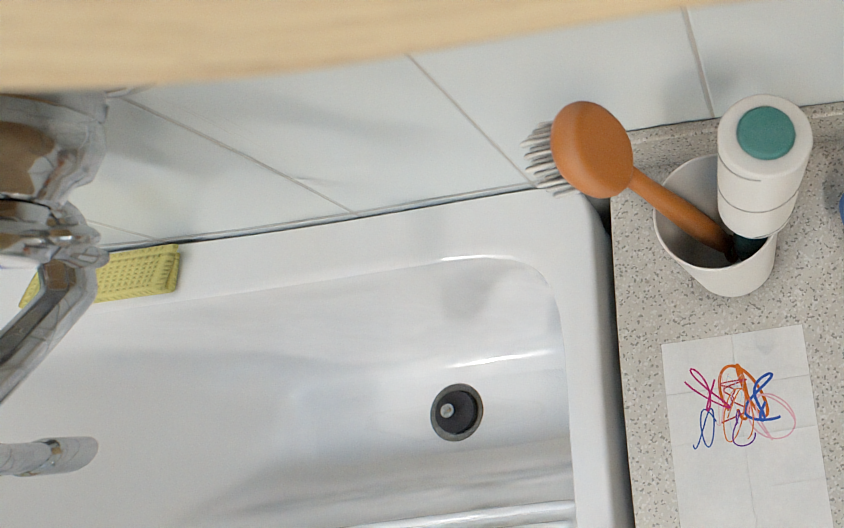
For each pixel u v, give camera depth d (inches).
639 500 19.18
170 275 21.66
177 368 26.30
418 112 17.59
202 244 22.26
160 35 4.11
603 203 26.07
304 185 20.21
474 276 23.77
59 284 15.02
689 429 19.84
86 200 19.28
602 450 20.37
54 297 14.88
